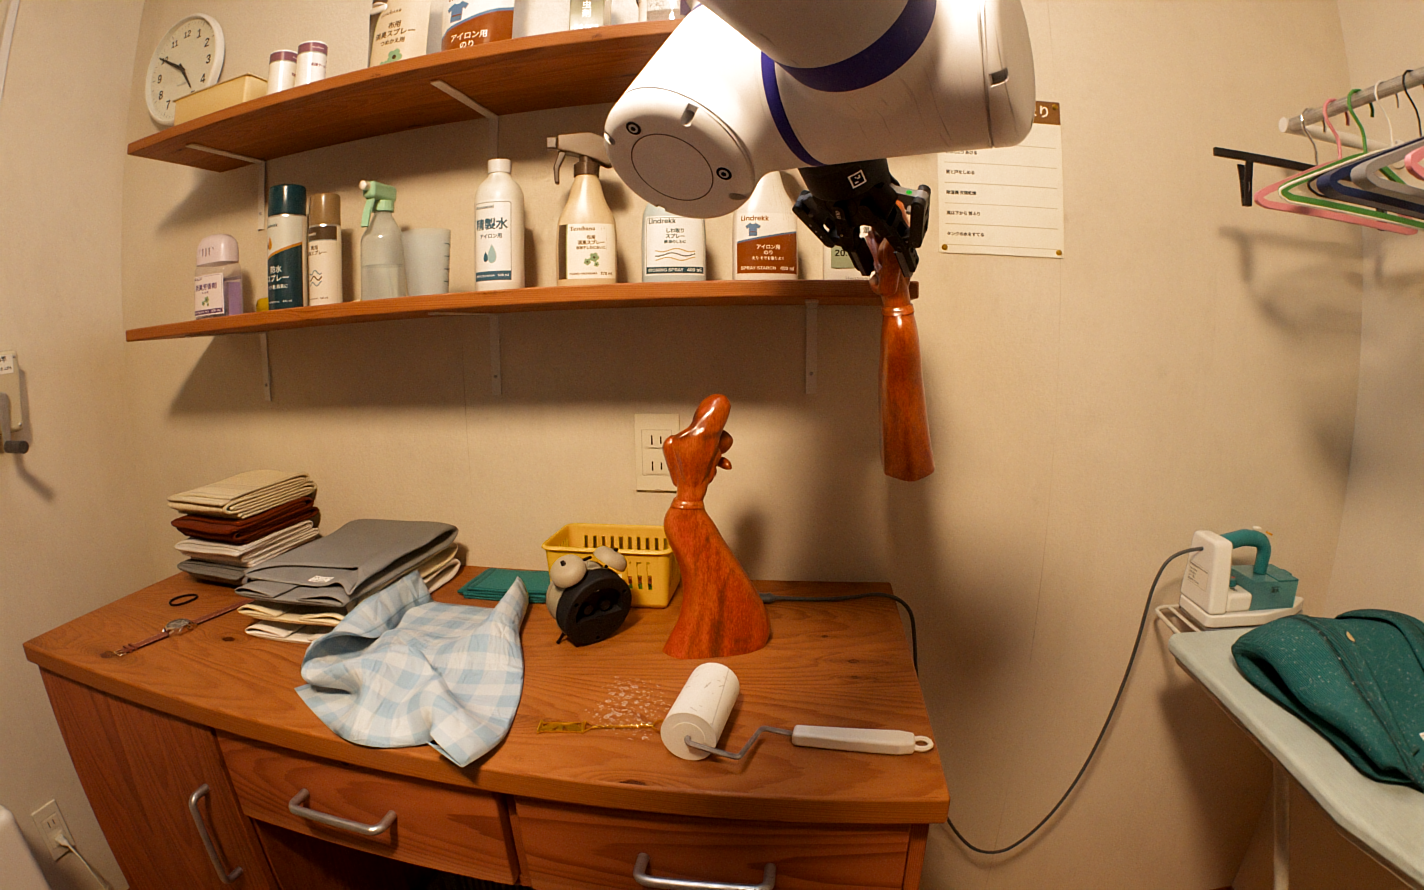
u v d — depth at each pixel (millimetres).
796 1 227
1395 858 363
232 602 897
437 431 1081
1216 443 945
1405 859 353
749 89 343
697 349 1011
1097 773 1070
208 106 837
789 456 1025
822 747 608
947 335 967
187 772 654
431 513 1110
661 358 1019
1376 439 849
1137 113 868
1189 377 933
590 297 778
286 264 932
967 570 1028
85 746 689
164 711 623
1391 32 658
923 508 1018
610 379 1033
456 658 750
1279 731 576
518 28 943
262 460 1135
